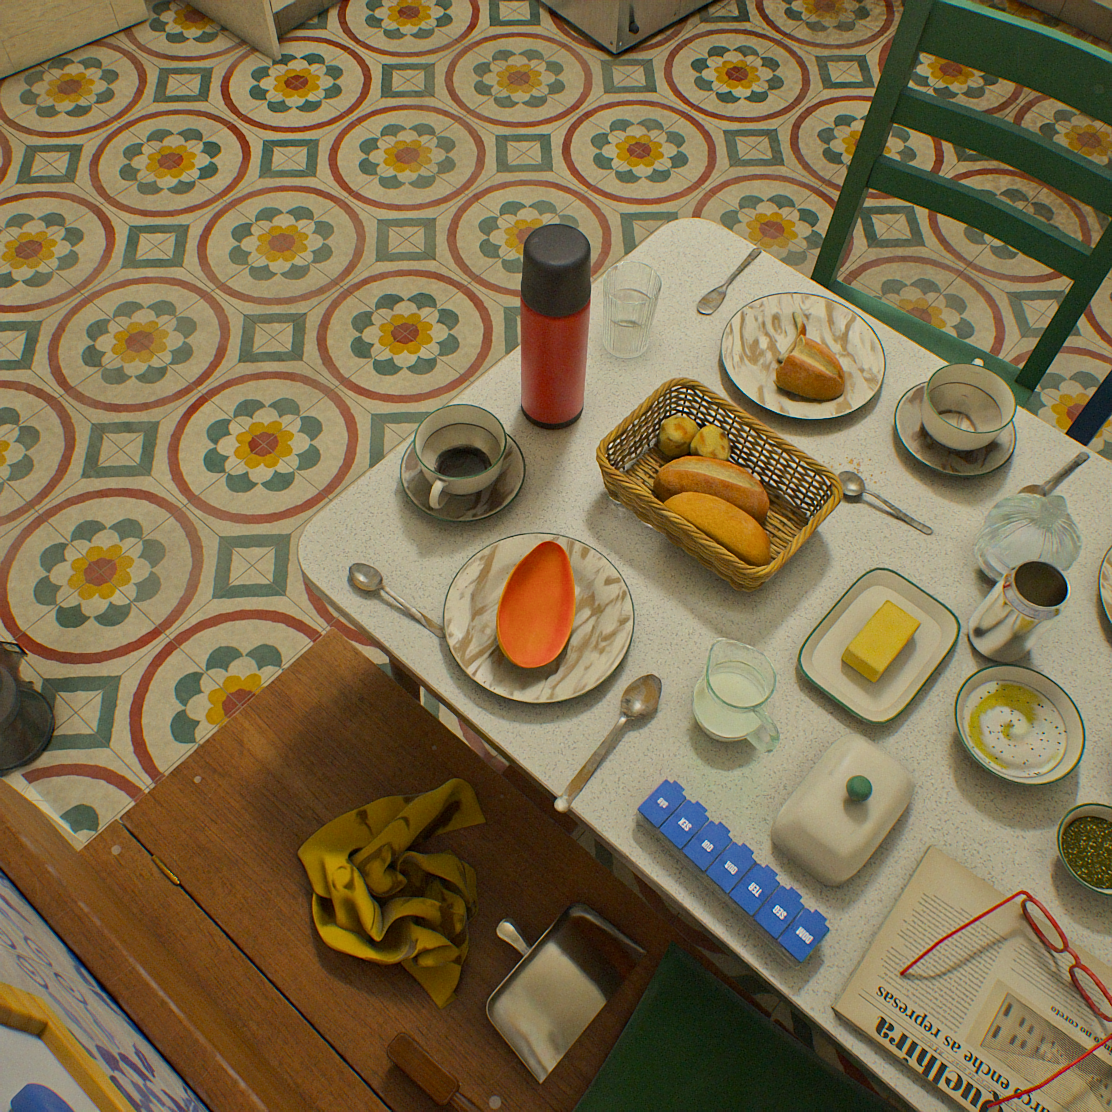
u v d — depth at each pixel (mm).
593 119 2737
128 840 1358
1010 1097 936
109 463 2184
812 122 2750
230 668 1966
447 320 2393
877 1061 974
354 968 1288
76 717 1913
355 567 1209
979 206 1611
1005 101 2807
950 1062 964
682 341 1393
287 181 2602
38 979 682
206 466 2185
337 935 1277
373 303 2413
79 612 2016
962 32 1459
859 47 2906
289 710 1449
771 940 1025
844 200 1711
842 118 2760
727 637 1183
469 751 1426
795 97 2797
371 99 2758
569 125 2724
